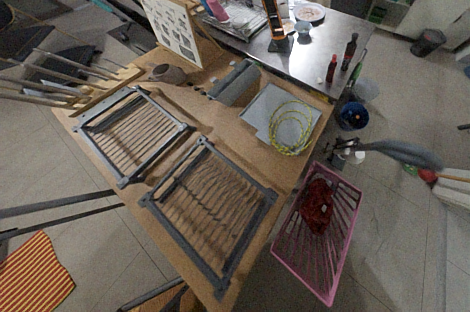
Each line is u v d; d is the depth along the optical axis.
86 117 0.514
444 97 1.493
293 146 0.496
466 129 1.309
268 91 0.631
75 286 0.780
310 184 0.894
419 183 1.074
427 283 0.812
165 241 0.386
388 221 0.953
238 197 0.440
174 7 0.550
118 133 0.537
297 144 0.512
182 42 0.653
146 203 0.398
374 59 1.776
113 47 1.802
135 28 1.271
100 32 1.957
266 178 0.468
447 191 0.940
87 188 1.019
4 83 1.482
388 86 1.556
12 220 0.921
